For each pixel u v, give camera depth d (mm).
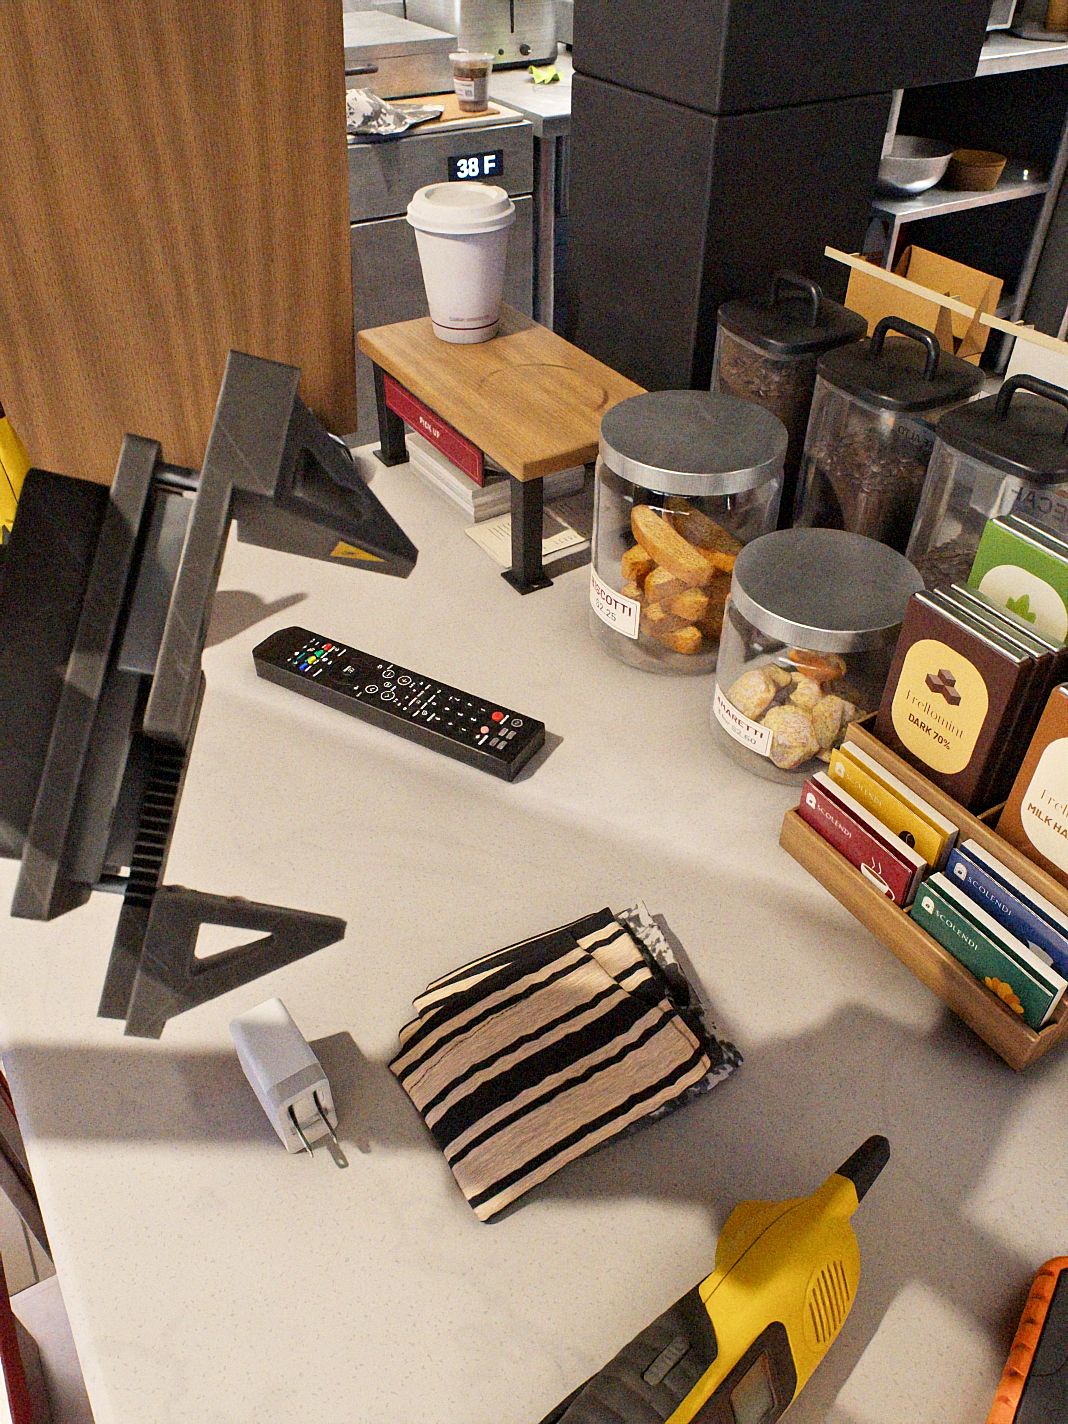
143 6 750
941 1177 522
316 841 687
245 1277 485
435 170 2026
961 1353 463
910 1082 561
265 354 988
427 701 760
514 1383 453
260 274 931
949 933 582
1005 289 3339
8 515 689
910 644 598
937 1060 571
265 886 658
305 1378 454
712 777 734
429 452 1017
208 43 787
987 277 853
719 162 816
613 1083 532
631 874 668
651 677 817
